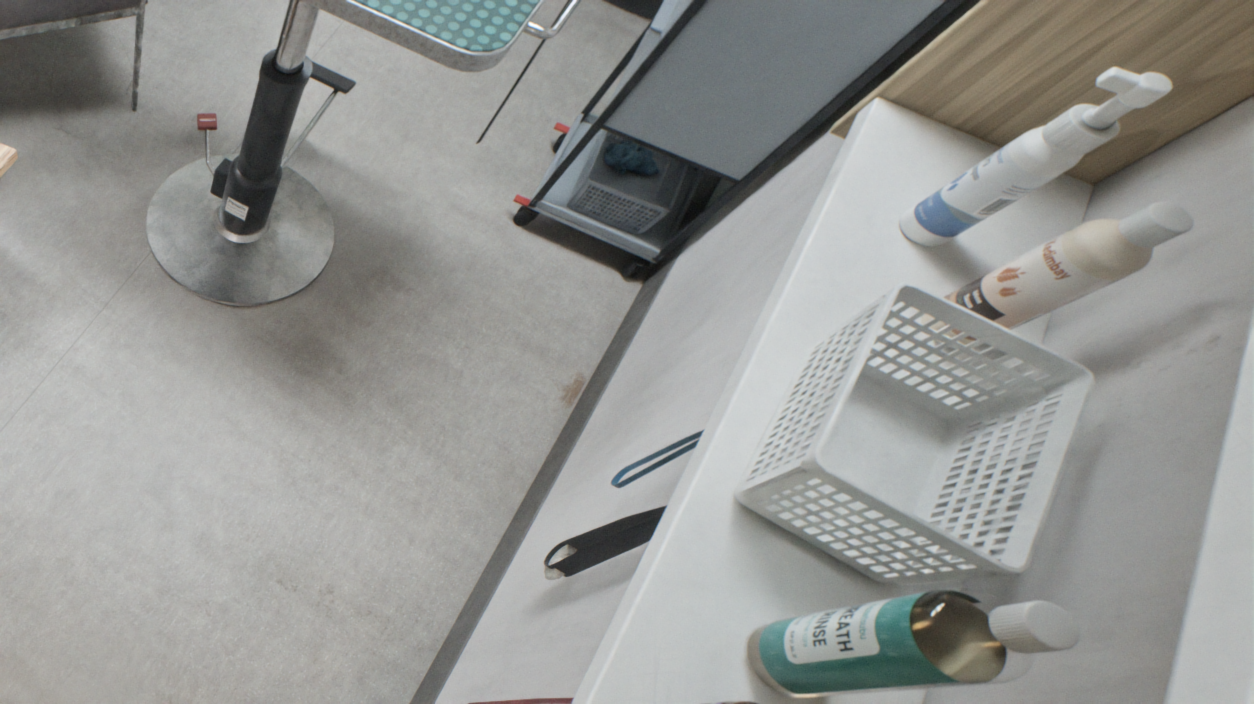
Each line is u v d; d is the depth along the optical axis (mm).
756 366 646
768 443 603
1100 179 706
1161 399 531
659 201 1833
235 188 1731
